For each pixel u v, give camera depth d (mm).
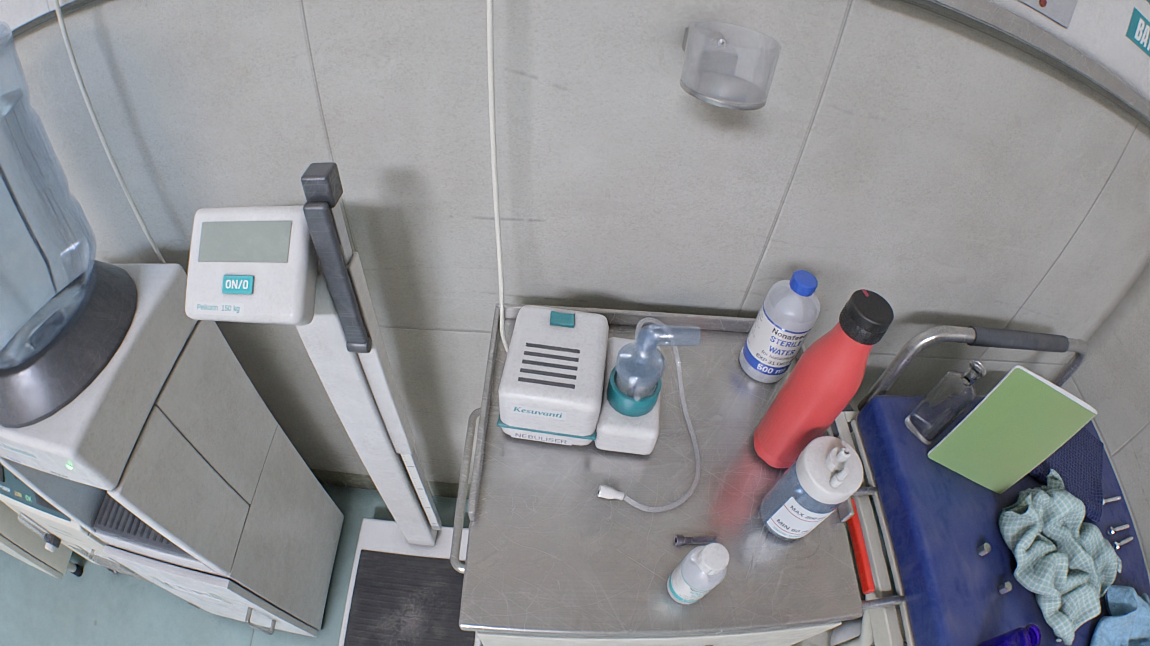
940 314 810
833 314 821
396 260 757
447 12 487
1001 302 778
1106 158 523
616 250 737
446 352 918
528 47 519
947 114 533
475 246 736
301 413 1097
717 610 488
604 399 592
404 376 976
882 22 461
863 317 418
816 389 484
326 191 477
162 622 1049
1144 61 350
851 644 704
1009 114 514
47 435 426
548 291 801
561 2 480
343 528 1309
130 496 518
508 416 568
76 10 408
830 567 518
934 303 790
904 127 557
